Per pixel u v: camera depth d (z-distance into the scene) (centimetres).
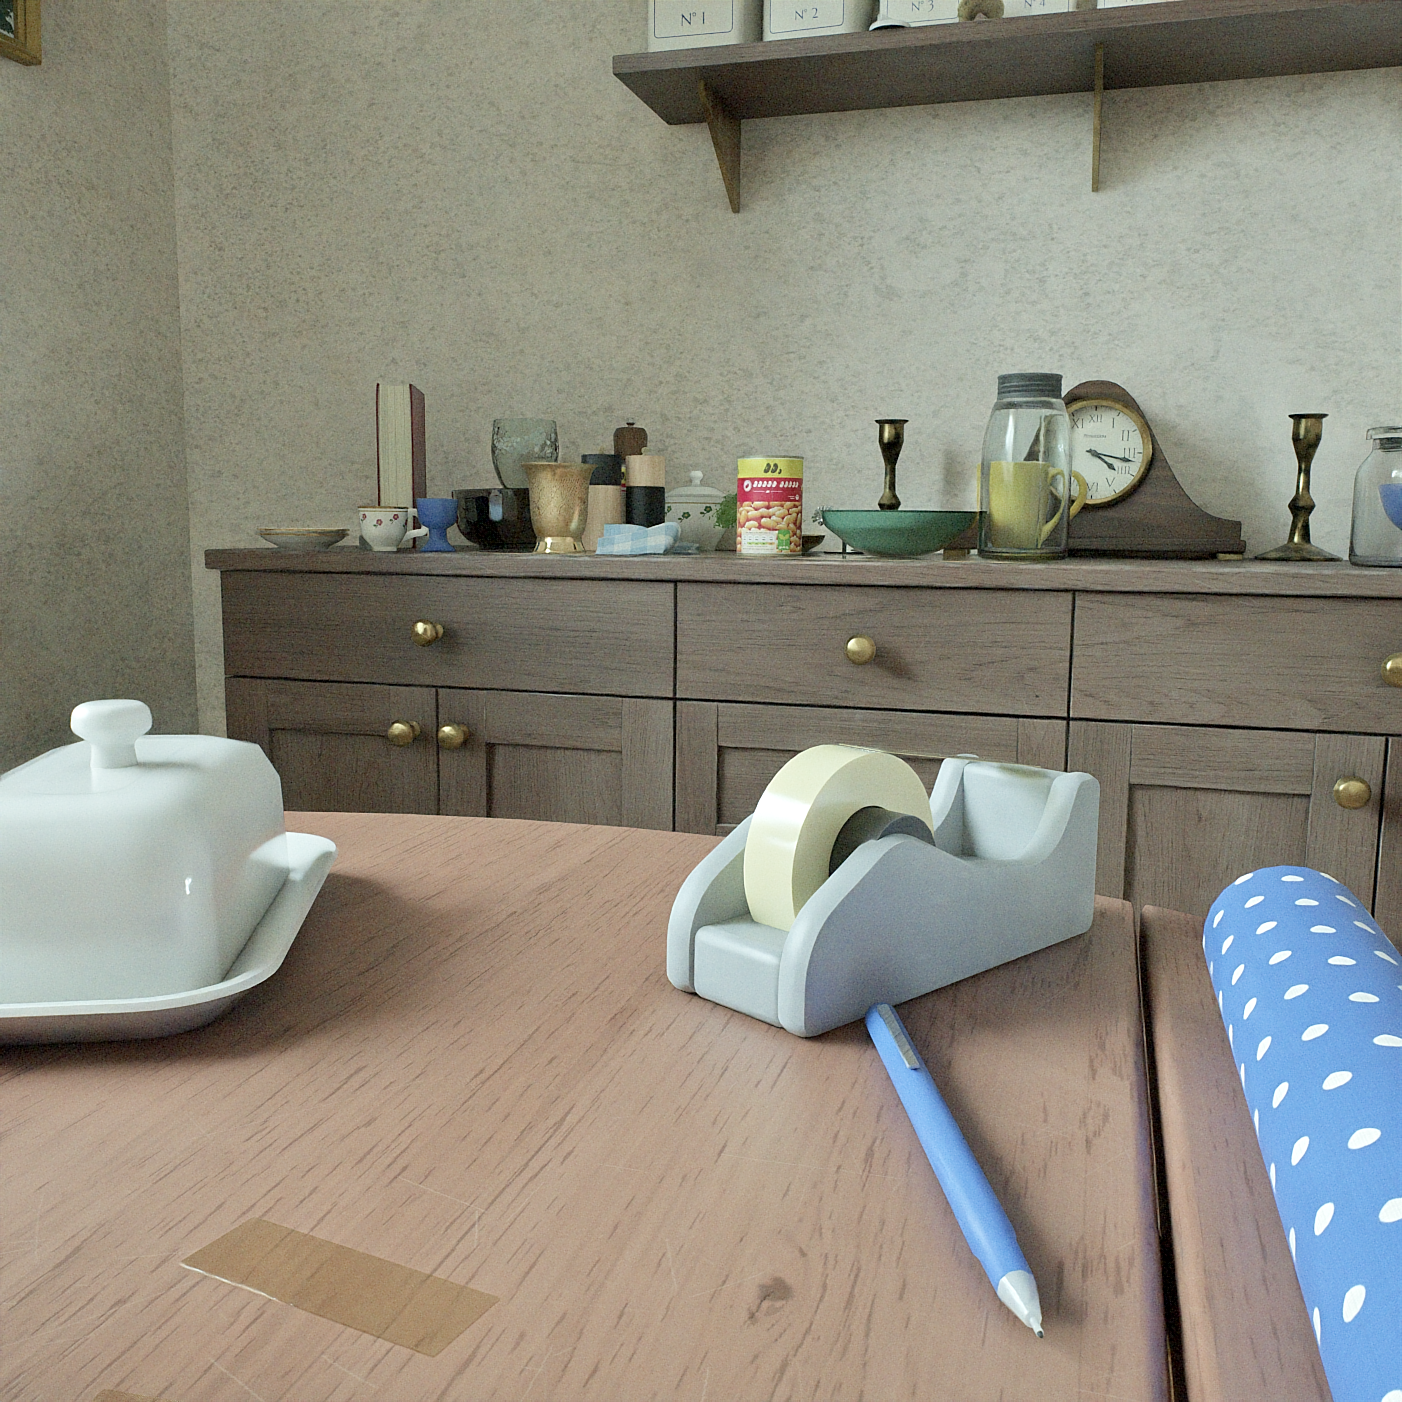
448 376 195.8
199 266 205.5
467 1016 37.3
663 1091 32.5
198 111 202.0
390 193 194.6
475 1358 22.1
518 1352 22.3
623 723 146.1
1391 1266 18.6
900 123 172.6
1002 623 132.8
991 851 46.5
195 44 200.7
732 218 180.5
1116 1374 21.9
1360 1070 24.1
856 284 176.9
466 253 192.4
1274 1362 22.3
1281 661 125.7
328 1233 25.9
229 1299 23.7
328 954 42.4
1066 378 170.7
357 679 155.2
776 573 137.7
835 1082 33.1
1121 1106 31.9
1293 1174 23.2
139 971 35.6
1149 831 132.1
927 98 168.5
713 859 39.6
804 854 37.5
